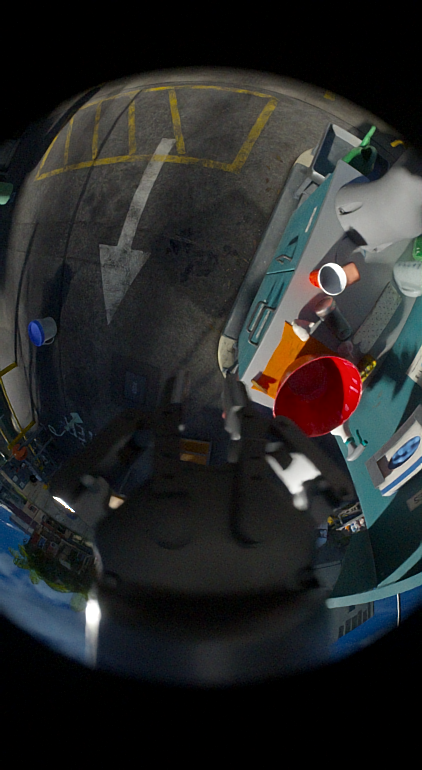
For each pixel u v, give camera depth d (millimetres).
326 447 1992
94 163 720
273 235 940
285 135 487
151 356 1712
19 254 1222
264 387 635
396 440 303
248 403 110
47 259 1279
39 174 632
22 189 689
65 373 2030
